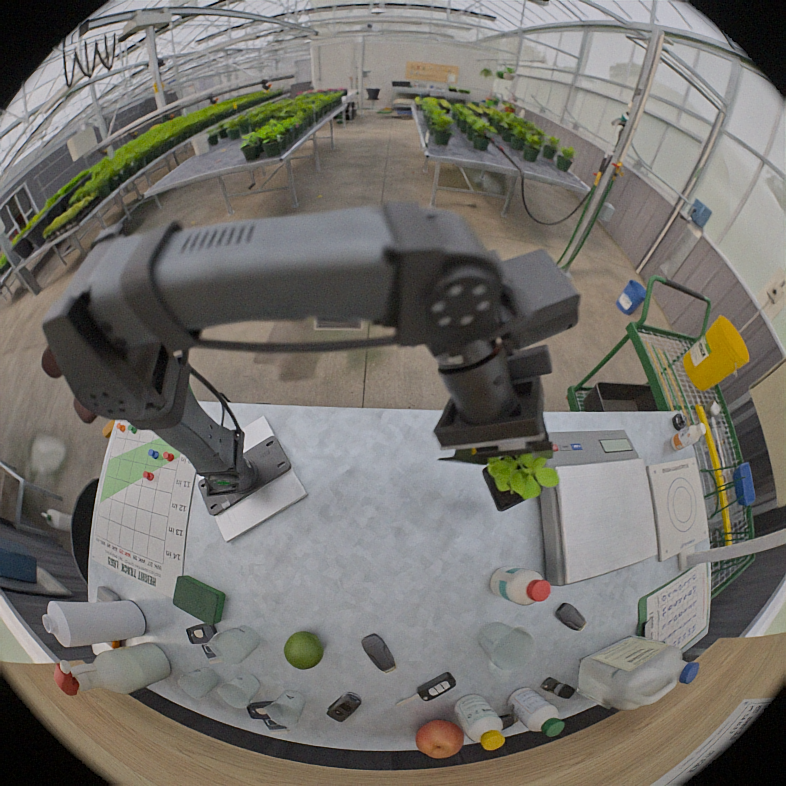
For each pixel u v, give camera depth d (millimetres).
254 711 267
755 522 942
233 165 1697
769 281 853
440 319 164
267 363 1681
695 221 1446
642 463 468
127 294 101
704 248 1534
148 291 105
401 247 129
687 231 1675
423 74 5383
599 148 2631
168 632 325
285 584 414
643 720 146
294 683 321
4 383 1407
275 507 465
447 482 519
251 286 127
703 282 1649
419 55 4813
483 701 292
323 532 465
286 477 493
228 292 126
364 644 362
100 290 94
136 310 110
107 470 461
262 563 427
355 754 286
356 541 461
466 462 308
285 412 570
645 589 396
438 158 1748
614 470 462
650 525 404
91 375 118
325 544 455
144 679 202
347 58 4858
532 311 172
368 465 528
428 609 408
